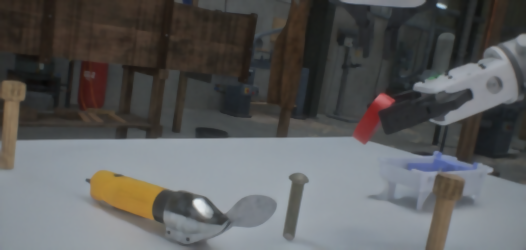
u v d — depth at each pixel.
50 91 5.733
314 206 0.794
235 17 4.248
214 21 4.105
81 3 3.323
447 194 0.539
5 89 0.704
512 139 11.316
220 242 0.589
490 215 0.918
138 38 3.666
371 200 0.886
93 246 0.524
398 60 11.031
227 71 4.318
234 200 0.758
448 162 0.989
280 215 0.722
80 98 5.979
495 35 3.009
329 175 1.028
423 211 0.870
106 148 0.950
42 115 3.565
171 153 0.995
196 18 3.977
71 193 0.673
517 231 0.841
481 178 0.973
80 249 0.512
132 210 0.605
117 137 4.235
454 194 0.538
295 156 1.167
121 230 0.577
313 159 1.166
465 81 0.597
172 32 3.853
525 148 9.253
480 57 3.070
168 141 1.104
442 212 0.549
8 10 3.029
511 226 0.866
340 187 0.943
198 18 3.990
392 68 11.134
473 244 0.734
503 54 0.613
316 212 0.764
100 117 3.850
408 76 11.286
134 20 3.612
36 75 5.348
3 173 0.709
